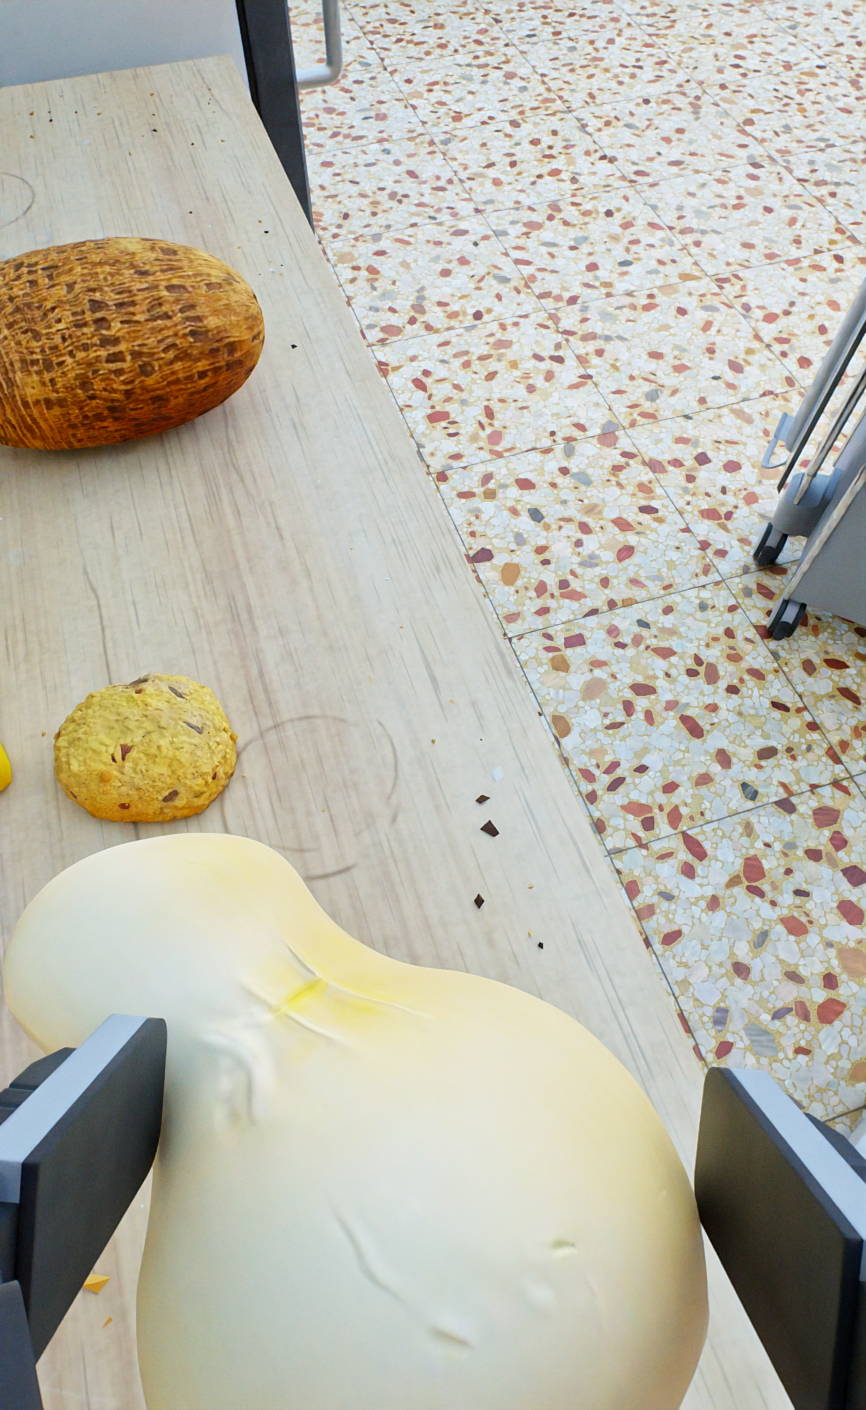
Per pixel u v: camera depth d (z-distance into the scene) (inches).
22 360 14.27
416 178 88.62
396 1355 3.20
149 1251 3.97
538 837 12.78
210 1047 4.36
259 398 17.80
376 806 13.05
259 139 23.17
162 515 16.13
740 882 49.66
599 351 74.16
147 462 16.86
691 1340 3.75
